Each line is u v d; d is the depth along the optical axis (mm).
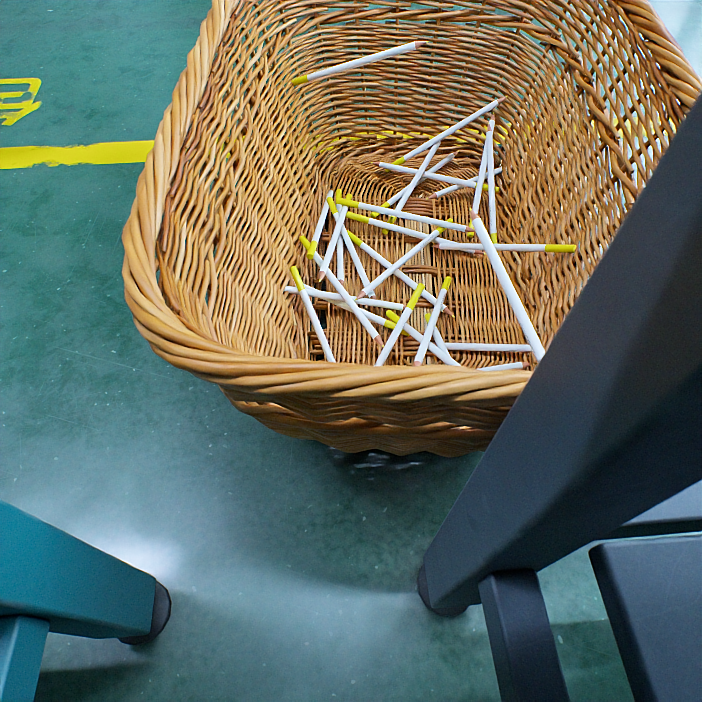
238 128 451
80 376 528
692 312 87
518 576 247
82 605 279
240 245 432
